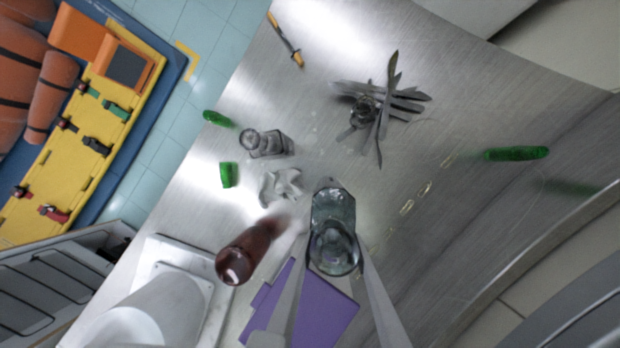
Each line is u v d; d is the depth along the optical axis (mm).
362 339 300
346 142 283
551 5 531
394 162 274
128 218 1279
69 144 1206
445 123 262
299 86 287
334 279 224
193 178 325
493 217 243
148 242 326
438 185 268
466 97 256
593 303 125
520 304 192
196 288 305
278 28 278
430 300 245
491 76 251
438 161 266
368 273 90
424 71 261
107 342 227
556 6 507
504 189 256
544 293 185
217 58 1114
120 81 1015
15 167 1319
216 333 318
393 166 275
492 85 252
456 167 263
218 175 318
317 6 276
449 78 258
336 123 283
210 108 1142
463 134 259
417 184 272
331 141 286
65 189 1232
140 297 261
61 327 769
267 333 61
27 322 782
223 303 313
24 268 907
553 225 195
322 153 289
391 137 273
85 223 1287
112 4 1149
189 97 1157
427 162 268
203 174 322
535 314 138
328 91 281
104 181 1247
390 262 285
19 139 1300
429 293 252
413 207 275
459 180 264
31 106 1177
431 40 258
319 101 284
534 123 249
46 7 1131
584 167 208
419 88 263
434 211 271
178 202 332
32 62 1120
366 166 281
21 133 1281
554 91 244
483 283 209
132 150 1205
